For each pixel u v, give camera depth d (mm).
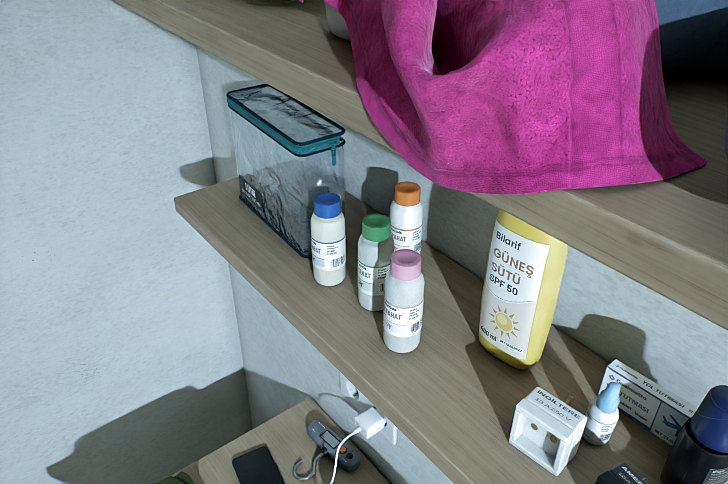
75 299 1277
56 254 1207
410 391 601
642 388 551
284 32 457
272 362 1485
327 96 378
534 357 611
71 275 1247
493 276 589
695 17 332
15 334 1230
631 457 540
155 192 1281
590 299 631
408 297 598
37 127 1081
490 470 528
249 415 1798
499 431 562
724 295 219
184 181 1312
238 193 922
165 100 1204
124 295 1347
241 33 454
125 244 1292
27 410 1326
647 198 255
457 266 773
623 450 546
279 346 1408
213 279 1483
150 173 1254
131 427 1533
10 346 1235
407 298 598
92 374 1388
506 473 525
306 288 734
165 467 1675
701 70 370
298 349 1321
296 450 1232
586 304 638
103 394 1433
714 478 476
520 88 254
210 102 1233
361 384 622
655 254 235
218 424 1731
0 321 1198
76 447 1454
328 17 441
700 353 552
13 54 1007
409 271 586
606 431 534
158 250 1349
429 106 270
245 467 1189
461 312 699
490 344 632
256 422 1780
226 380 1670
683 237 231
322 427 1244
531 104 259
